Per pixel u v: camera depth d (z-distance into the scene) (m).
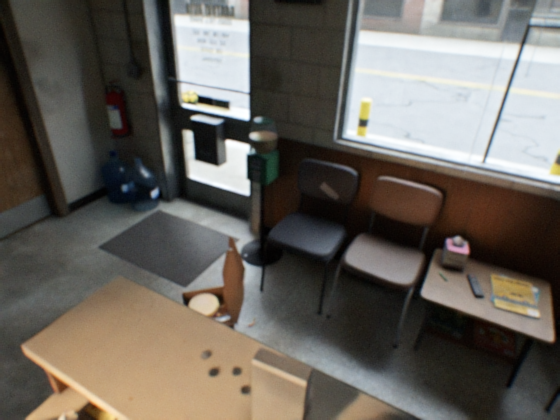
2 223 3.045
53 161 3.182
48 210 3.365
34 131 2.990
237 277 2.279
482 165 2.227
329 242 2.428
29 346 0.938
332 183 2.564
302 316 2.487
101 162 3.619
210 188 3.565
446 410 1.960
